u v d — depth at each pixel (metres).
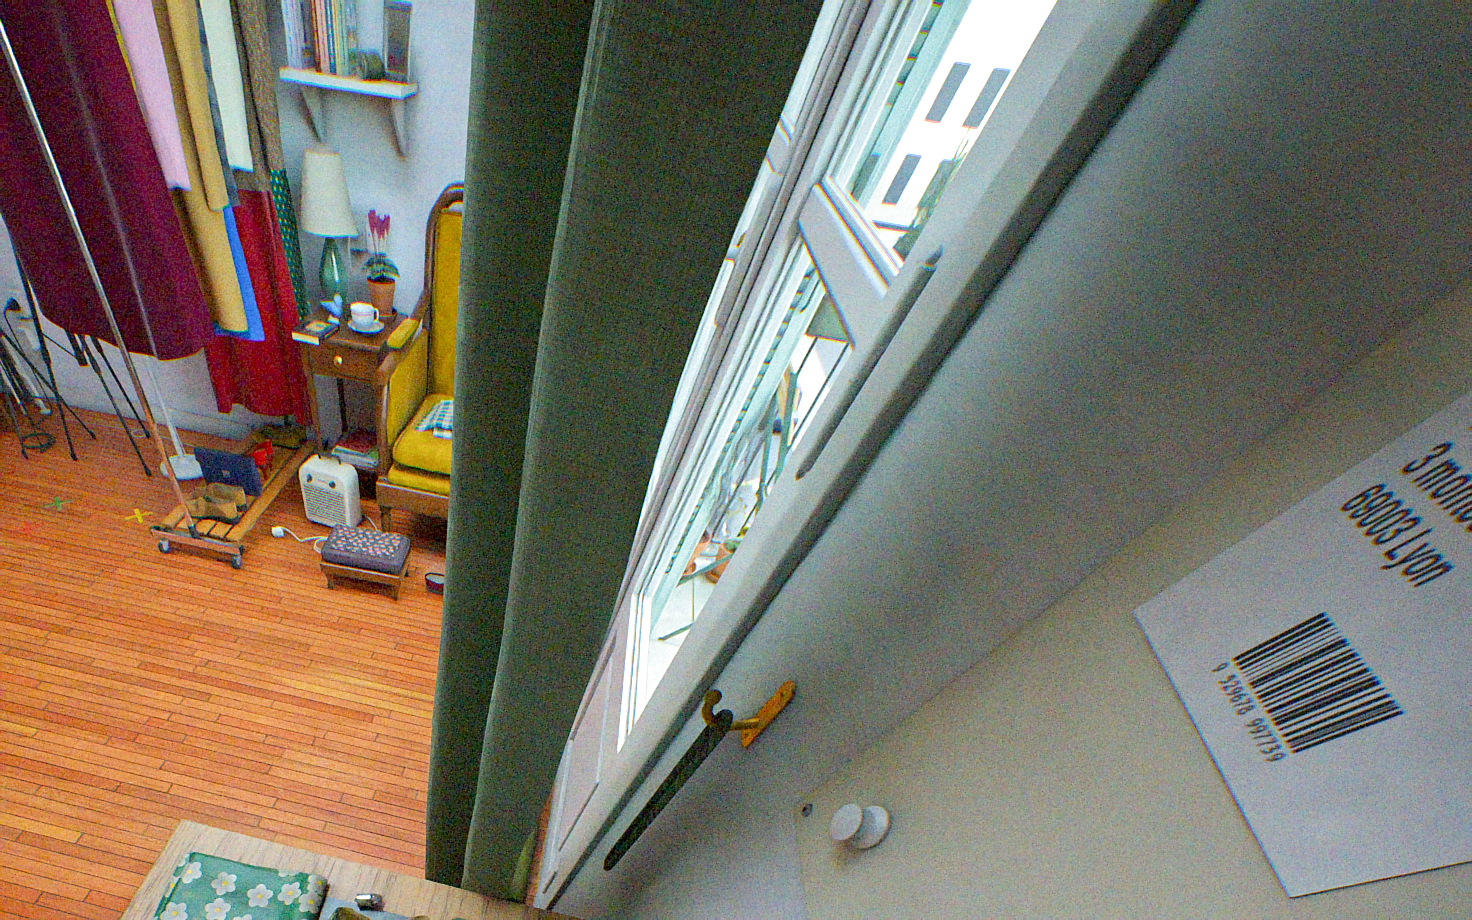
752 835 0.350
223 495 2.008
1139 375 0.175
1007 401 0.227
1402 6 0.133
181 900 0.538
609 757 0.899
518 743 0.355
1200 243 0.166
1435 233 0.118
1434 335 0.111
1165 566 0.149
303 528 2.206
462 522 0.303
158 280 1.333
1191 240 0.169
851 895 0.239
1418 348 0.113
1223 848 0.124
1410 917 0.097
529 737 0.347
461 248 0.215
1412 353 0.114
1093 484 0.181
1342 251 0.133
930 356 0.277
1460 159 0.117
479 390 0.248
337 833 1.466
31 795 1.457
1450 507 0.104
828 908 0.252
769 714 0.362
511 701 0.326
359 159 1.694
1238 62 0.168
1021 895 0.166
